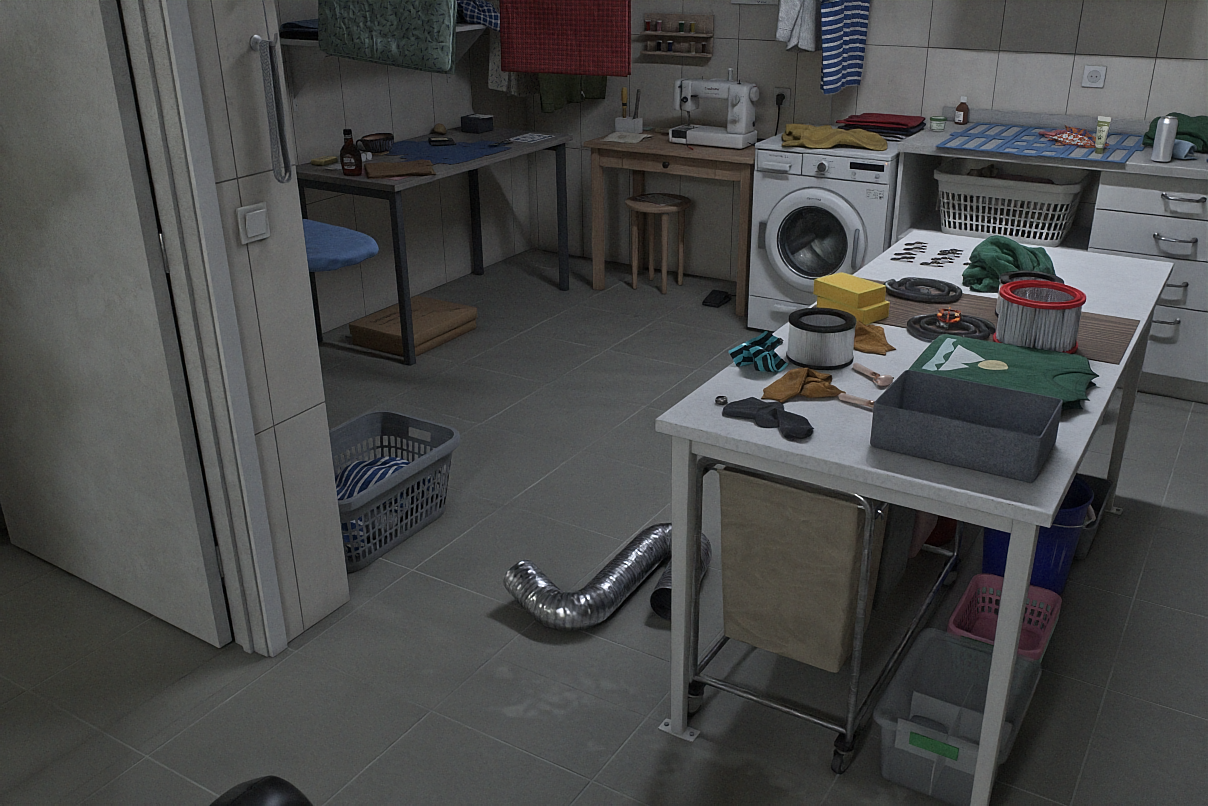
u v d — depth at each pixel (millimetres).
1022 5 4511
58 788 2368
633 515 3438
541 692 2647
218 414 2529
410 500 3262
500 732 2517
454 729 2528
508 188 6000
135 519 2822
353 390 4395
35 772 2413
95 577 3066
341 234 3134
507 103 5838
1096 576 3090
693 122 5483
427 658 2775
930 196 4868
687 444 2192
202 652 2808
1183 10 4221
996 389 2084
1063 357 2367
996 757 2079
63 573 3162
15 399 2966
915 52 4800
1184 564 3142
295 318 2632
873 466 1979
